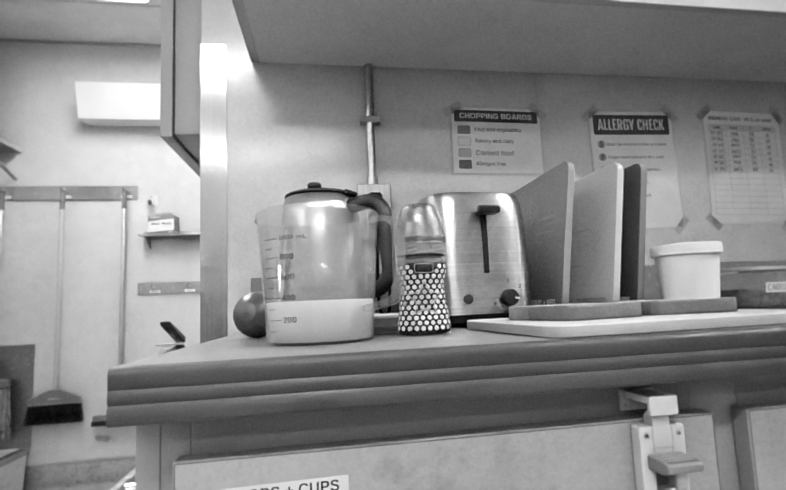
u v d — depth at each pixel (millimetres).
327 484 363
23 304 2778
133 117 2870
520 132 1087
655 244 1112
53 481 2697
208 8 1007
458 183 1052
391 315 563
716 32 968
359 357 350
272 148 995
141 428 365
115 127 2972
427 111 1059
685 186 1143
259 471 357
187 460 352
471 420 406
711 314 466
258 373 337
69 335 2798
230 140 983
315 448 367
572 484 394
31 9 2652
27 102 2907
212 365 334
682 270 699
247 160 984
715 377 394
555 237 723
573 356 376
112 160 2947
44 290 2804
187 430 370
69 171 2900
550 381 371
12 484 2546
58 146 2907
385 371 352
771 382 456
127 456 2771
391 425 395
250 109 997
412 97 1057
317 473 363
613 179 735
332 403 343
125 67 3023
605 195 751
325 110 1022
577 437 399
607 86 1140
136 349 2847
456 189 1049
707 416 421
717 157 1164
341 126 1024
